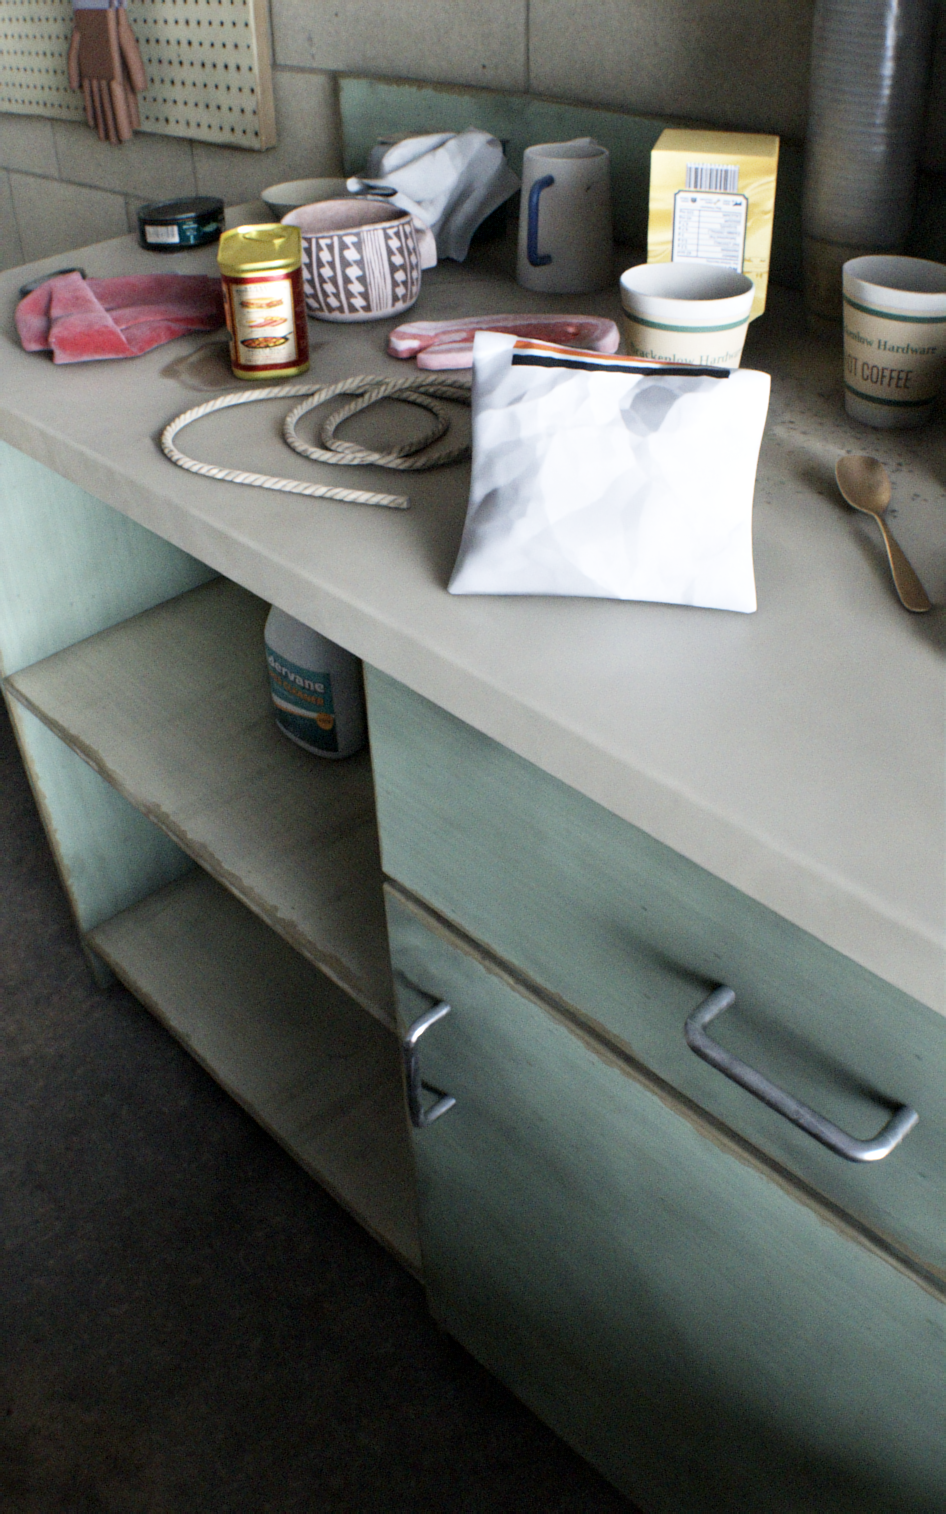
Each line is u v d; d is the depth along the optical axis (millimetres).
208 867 1057
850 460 677
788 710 523
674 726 516
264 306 798
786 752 500
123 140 1627
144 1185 1358
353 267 878
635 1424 887
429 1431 1131
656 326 685
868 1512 687
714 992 559
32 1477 1088
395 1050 1372
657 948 588
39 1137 1408
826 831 462
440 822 686
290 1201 1341
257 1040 1387
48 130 1768
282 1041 1385
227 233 848
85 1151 1394
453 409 783
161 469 728
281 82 1333
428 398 782
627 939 603
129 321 900
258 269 781
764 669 547
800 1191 593
